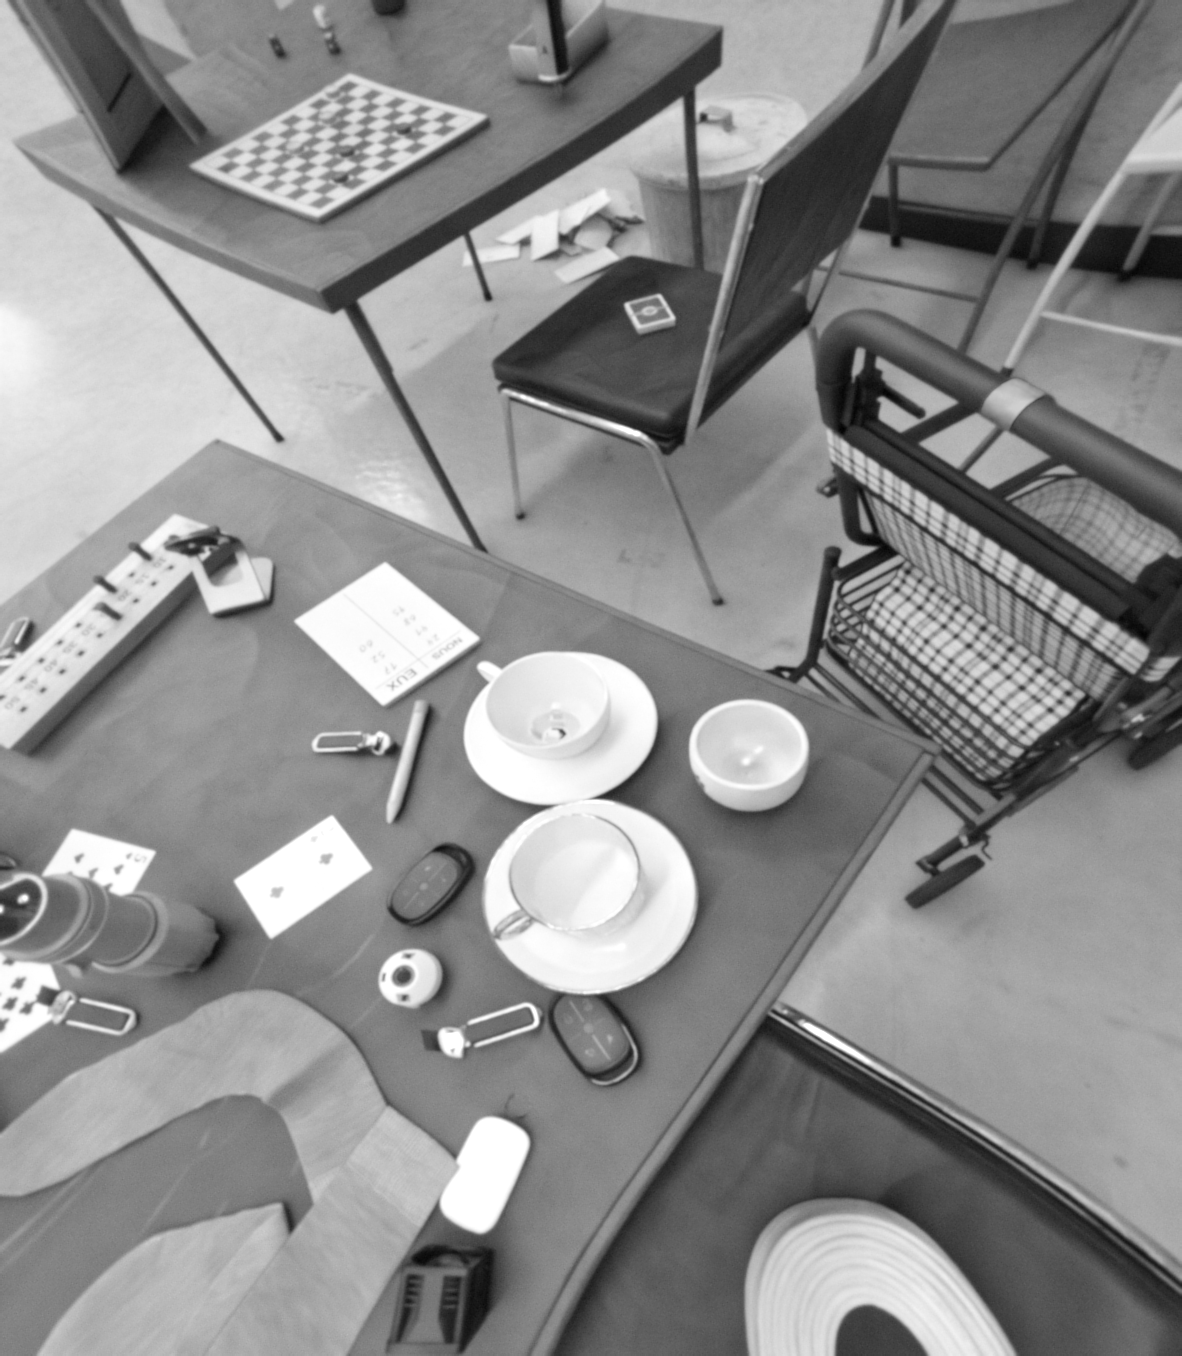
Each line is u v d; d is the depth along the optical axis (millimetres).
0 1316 466
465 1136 463
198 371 2265
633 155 1734
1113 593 565
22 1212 486
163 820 619
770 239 884
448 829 574
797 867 519
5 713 683
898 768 545
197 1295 446
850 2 2767
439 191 1134
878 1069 686
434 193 1133
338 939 543
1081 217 1803
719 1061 465
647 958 490
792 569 1524
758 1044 689
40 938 416
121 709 689
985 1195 608
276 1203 458
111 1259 465
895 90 888
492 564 712
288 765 628
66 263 2770
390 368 1226
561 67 1187
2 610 787
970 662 914
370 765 615
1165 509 448
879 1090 685
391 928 541
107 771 654
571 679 586
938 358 534
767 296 1013
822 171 867
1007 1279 587
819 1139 642
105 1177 485
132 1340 445
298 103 1375
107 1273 460
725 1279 605
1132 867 1129
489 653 657
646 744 560
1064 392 1666
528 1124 461
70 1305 460
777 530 1584
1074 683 841
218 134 1355
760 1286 562
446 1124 468
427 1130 468
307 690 667
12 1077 528
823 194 918
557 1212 435
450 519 1756
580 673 576
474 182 1132
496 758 586
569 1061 477
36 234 2897
